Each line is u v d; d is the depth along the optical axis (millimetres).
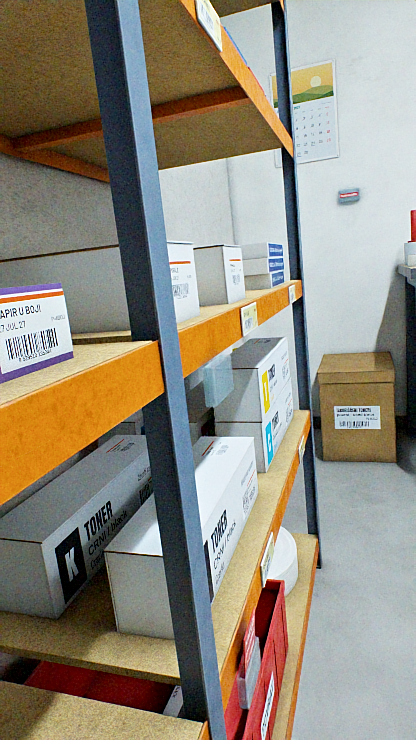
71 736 460
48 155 1042
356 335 2530
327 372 2154
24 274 498
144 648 560
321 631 1230
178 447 410
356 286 2474
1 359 267
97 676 1023
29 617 634
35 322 295
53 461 252
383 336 2491
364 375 2109
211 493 682
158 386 383
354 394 2145
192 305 536
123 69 344
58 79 692
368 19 2193
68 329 327
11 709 497
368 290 2461
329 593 1366
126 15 346
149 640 571
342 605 1313
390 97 2237
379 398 2116
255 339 1308
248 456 845
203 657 450
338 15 2224
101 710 485
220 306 657
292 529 1712
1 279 508
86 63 651
